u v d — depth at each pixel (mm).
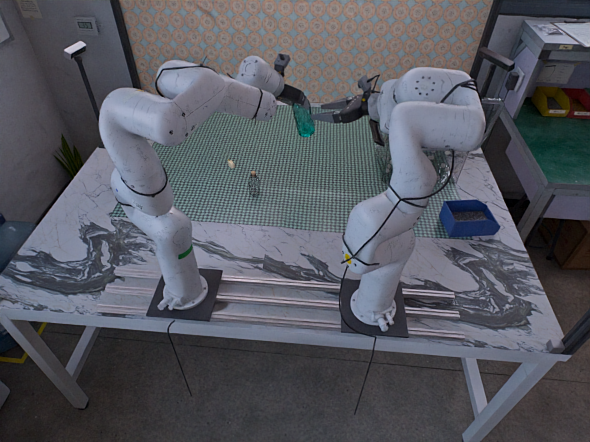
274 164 1675
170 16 1827
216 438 1635
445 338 1099
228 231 1396
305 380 1809
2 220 1856
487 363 1873
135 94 767
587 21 1880
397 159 760
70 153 2408
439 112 741
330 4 1735
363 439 1636
